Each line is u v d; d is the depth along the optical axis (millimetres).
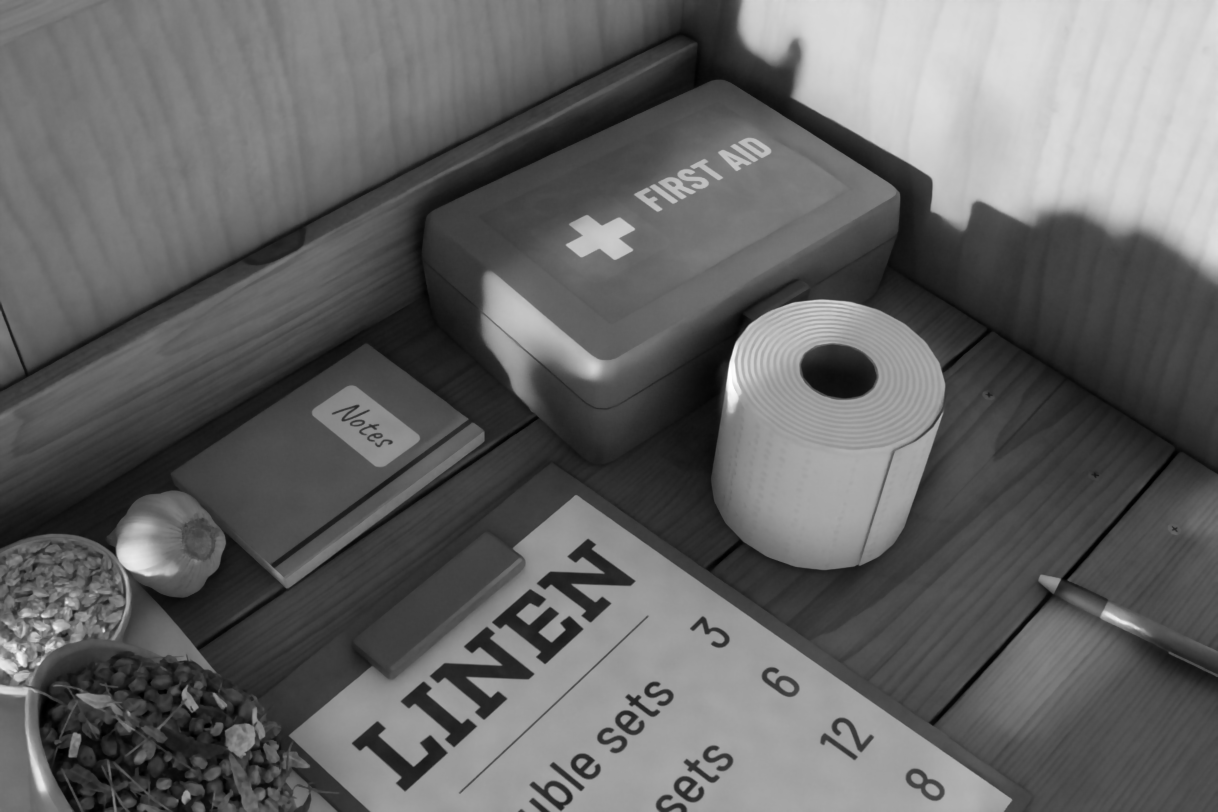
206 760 512
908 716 646
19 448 666
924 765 626
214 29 639
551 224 773
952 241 845
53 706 524
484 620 676
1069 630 689
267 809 532
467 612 673
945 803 612
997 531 735
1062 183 757
